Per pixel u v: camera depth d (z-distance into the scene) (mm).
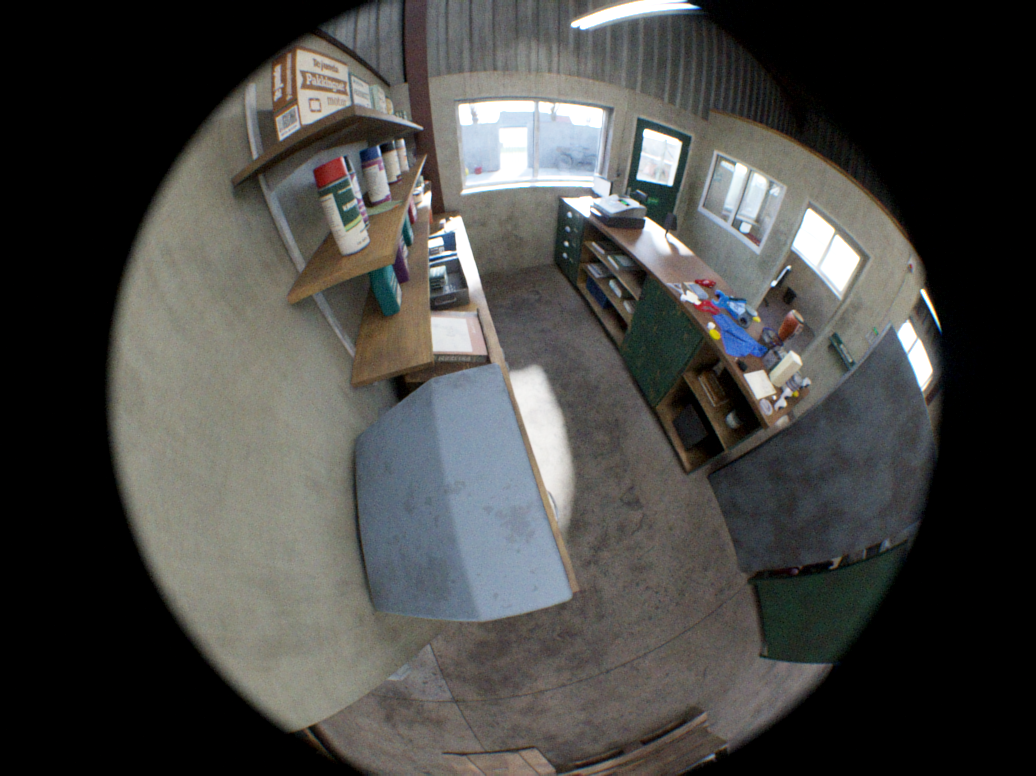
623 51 765
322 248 440
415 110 1190
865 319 753
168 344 77
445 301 1240
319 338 481
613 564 1378
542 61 964
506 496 324
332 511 384
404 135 1295
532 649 1070
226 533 124
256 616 95
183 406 104
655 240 1754
